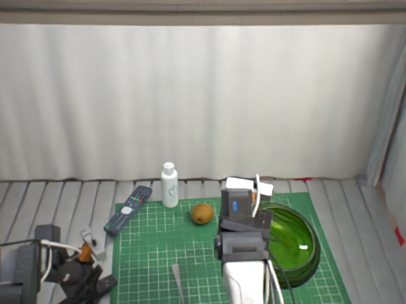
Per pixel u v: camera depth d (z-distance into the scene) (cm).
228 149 167.1
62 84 151.0
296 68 149.4
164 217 158.8
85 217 159.0
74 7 45.7
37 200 164.6
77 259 129.6
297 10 46.2
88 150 165.1
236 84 153.1
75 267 126.4
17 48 144.5
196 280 140.7
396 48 147.4
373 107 158.9
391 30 144.0
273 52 147.1
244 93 154.5
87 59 146.7
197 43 144.5
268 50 146.5
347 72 151.0
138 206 159.5
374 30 143.1
